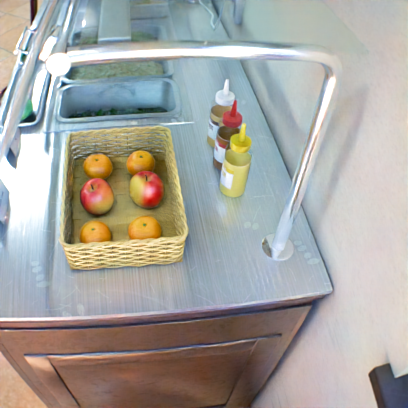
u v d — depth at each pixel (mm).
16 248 786
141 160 904
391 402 561
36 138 993
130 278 776
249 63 1222
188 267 805
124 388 1016
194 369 975
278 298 782
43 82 1149
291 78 934
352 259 731
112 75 1215
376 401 586
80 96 1160
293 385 1034
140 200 846
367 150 660
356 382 714
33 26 1398
